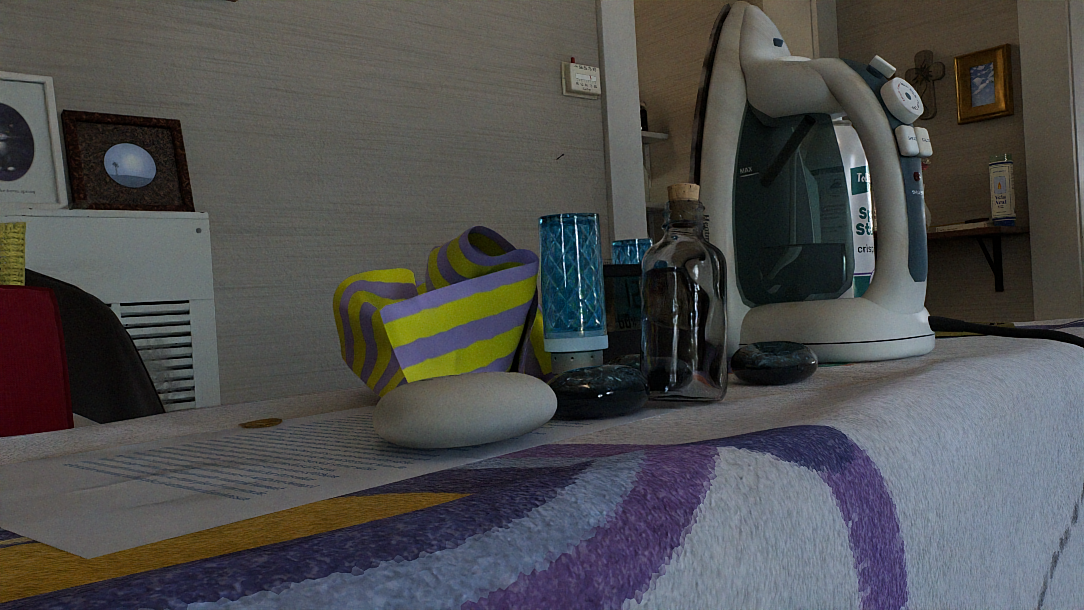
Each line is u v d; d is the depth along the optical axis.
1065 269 2.362
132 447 0.369
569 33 2.094
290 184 1.618
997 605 0.355
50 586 0.175
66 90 1.378
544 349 0.438
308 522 0.216
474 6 1.910
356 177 1.708
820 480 0.241
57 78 1.370
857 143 0.885
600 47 2.148
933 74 2.609
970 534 0.324
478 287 0.425
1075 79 2.348
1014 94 2.456
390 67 1.766
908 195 0.562
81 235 1.267
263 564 0.140
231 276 1.540
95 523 0.229
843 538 0.241
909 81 2.666
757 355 0.461
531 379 0.312
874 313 0.561
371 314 0.468
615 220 2.147
